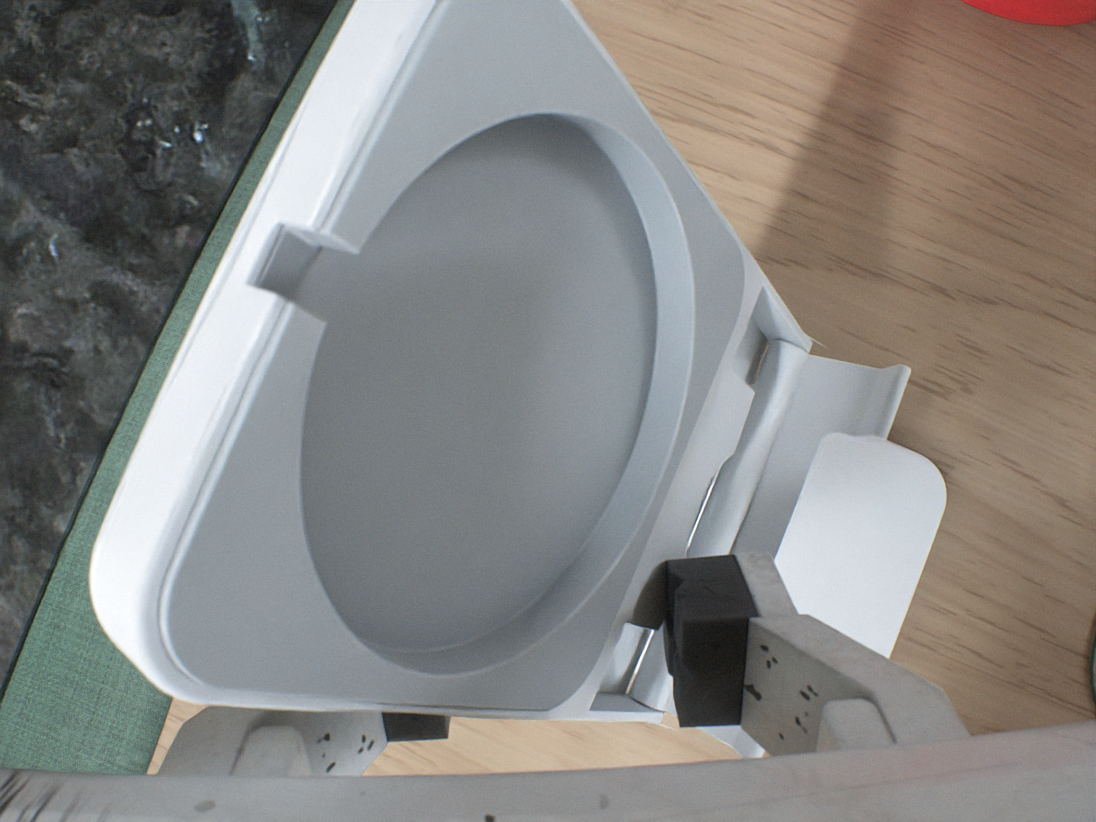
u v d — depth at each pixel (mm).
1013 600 181
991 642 180
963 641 180
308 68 201
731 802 63
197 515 55
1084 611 180
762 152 196
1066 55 198
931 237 192
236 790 66
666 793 65
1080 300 189
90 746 181
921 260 191
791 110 197
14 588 185
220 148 197
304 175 59
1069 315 189
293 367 58
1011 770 63
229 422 56
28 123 200
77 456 188
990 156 194
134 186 197
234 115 198
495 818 62
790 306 191
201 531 56
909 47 199
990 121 196
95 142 199
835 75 198
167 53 201
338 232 58
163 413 58
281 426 59
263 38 201
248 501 58
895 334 189
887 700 83
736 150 196
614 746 179
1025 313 189
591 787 66
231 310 59
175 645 56
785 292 191
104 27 203
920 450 186
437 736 107
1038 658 179
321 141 59
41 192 198
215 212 195
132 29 203
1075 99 196
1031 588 181
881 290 191
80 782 67
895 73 198
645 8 202
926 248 192
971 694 178
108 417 189
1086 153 194
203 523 56
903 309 190
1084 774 62
